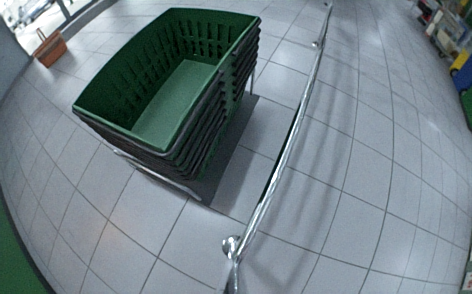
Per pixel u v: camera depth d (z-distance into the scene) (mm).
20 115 981
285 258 655
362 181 769
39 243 596
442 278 481
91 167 792
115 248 650
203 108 361
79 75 1082
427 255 578
